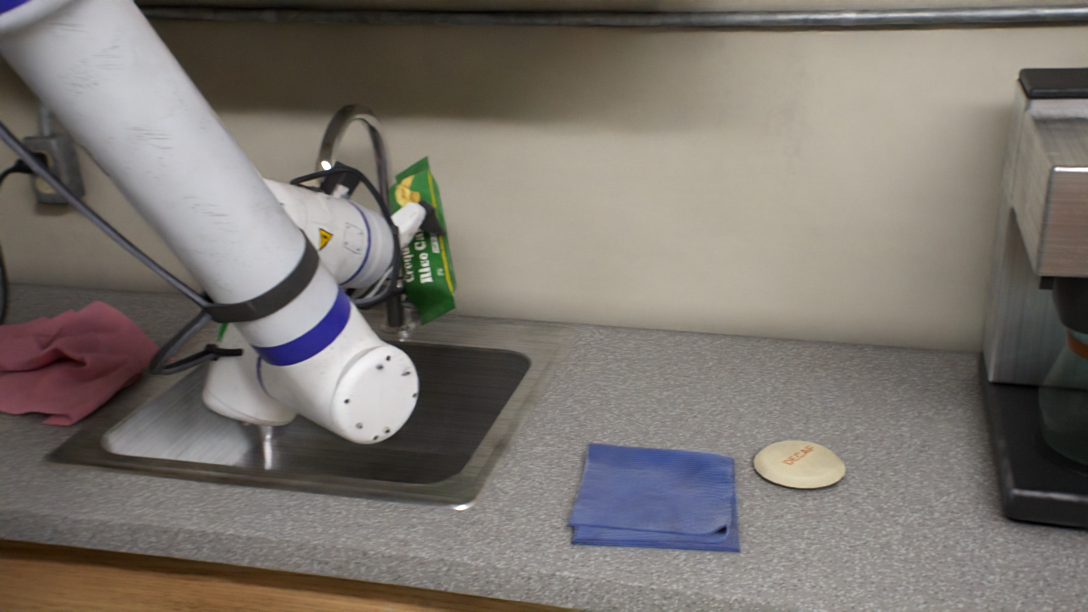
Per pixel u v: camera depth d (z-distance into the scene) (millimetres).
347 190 1362
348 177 1353
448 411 1698
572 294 1718
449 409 1696
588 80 1589
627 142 1608
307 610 1302
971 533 1193
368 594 1271
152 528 1260
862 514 1229
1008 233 1333
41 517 1294
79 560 1360
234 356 1194
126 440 1489
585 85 1593
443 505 1264
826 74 1506
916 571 1135
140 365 1641
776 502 1254
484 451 1372
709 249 1636
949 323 1588
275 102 1726
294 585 1293
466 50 1619
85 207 962
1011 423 1312
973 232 1535
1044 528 1200
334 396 1076
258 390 1189
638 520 1218
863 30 1476
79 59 845
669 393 1504
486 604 1234
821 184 1561
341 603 1286
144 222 1866
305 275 1018
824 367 1562
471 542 1200
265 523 1250
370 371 1086
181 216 938
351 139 1716
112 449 1462
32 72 852
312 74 1693
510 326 1721
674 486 1279
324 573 1223
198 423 1639
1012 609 1081
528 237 1701
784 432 1397
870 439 1376
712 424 1421
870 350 1608
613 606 1142
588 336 1684
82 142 900
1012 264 1344
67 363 1634
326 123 1717
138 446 1512
